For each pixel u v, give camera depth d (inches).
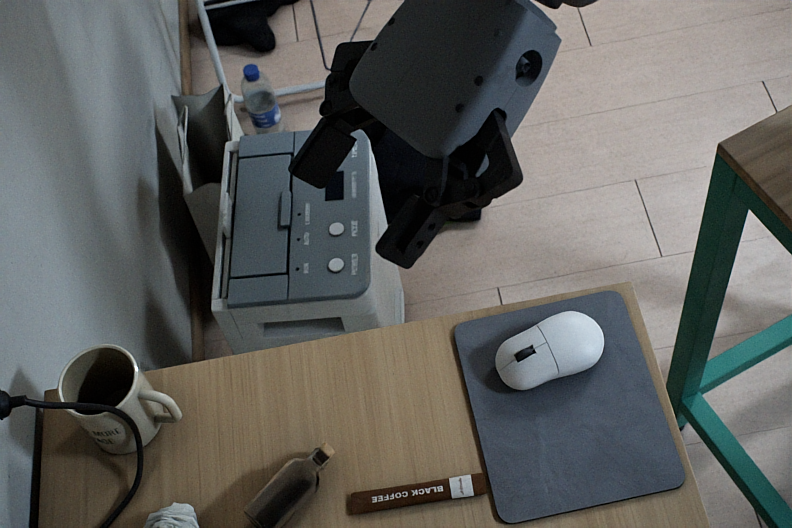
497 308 43.81
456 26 23.51
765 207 45.70
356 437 41.44
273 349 44.09
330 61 92.62
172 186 79.23
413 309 77.80
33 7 53.98
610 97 86.43
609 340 42.19
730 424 69.93
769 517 61.01
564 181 82.41
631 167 82.33
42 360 46.18
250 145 62.38
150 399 40.07
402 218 23.37
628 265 77.55
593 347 40.86
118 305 59.33
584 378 41.42
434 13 24.02
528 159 84.02
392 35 24.72
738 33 88.47
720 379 66.34
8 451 40.84
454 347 43.07
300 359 43.66
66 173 54.37
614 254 78.21
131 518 40.77
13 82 48.99
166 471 41.67
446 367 42.62
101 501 41.31
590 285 77.03
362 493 39.92
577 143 84.28
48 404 35.77
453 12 23.66
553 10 92.60
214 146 80.86
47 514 41.30
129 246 63.96
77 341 51.26
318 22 95.46
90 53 63.20
